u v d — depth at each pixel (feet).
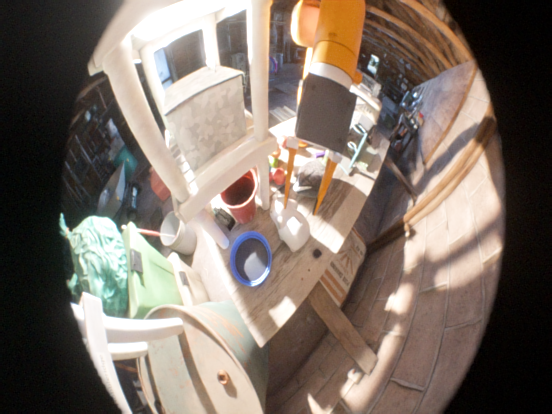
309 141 0.568
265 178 1.428
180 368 0.592
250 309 1.359
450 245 0.818
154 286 1.307
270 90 10.443
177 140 0.633
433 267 1.084
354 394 0.935
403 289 1.628
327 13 0.273
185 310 0.861
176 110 0.522
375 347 1.291
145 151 0.378
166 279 1.801
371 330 1.760
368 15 9.599
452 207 0.986
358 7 0.206
